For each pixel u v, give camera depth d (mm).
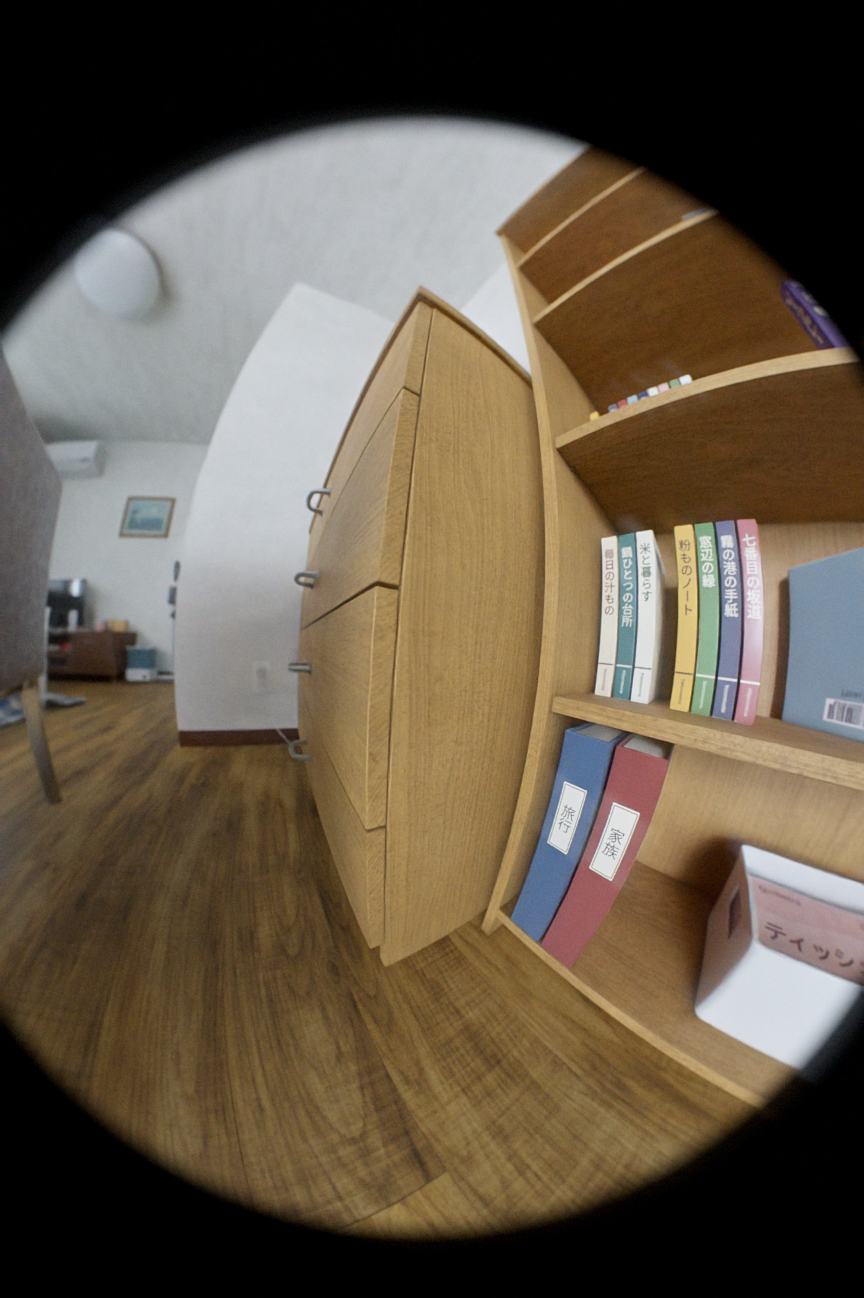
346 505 263
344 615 228
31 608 138
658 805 280
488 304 490
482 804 243
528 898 216
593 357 188
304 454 741
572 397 226
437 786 204
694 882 197
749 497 117
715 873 174
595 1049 80
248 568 724
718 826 191
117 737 552
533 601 247
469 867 252
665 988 90
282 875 321
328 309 557
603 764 172
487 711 226
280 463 702
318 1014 134
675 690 179
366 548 179
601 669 252
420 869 209
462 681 204
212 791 484
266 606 781
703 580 148
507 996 166
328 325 595
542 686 228
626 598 222
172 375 669
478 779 233
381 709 169
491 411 188
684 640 170
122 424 797
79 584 970
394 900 197
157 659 1639
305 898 289
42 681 590
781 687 137
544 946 184
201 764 586
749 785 163
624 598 224
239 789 526
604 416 142
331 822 307
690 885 201
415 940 226
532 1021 131
